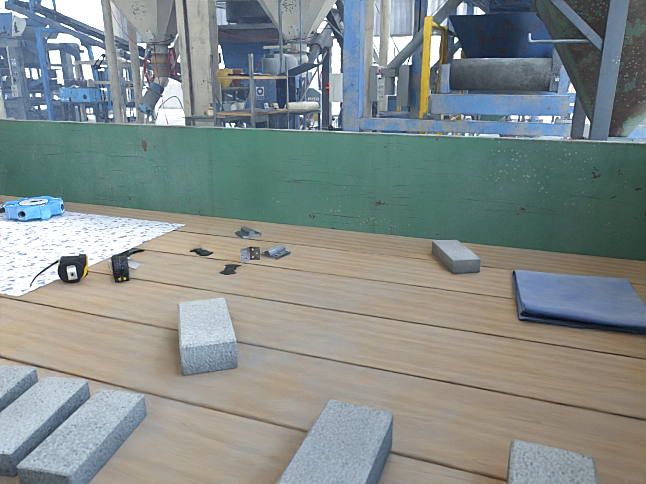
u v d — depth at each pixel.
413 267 1.488
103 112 12.955
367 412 0.748
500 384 0.923
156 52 10.948
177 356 1.016
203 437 0.788
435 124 3.605
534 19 3.640
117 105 12.023
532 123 3.390
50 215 1.994
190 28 9.759
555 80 3.581
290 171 1.862
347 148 1.765
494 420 0.826
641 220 1.516
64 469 0.668
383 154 1.727
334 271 1.457
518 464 0.648
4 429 0.744
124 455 0.751
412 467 0.727
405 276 1.421
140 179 2.104
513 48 3.753
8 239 1.738
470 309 1.220
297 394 0.894
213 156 1.956
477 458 0.744
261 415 0.839
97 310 1.216
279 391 0.903
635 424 0.817
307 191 1.861
